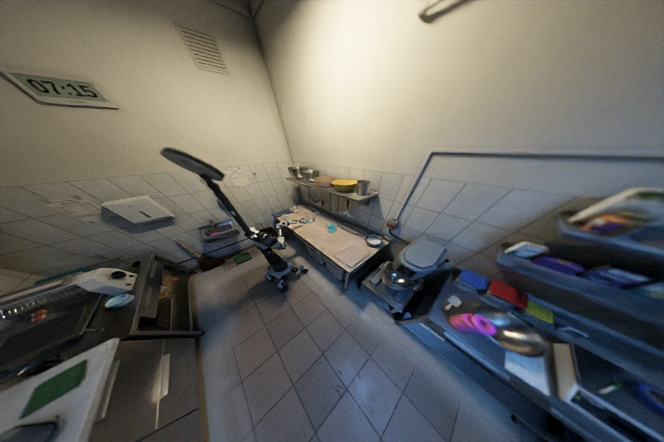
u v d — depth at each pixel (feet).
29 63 2.496
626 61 1.274
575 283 1.982
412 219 3.895
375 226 5.219
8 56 2.380
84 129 3.156
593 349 2.390
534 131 1.802
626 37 1.226
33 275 3.926
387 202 4.154
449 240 3.500
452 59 1.910
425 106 2.369
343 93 3.179
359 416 3.155
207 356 4.107
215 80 3.878
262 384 3.605
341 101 3.320
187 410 2.883
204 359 4.050
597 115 1.490
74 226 3.877
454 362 3.514
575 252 2.168
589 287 1.925
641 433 1.605
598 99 1.442
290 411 3.232
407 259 3.041
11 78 2.451
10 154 2.840
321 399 3.375
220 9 3.304
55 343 2.561
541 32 1.442
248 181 6.026
